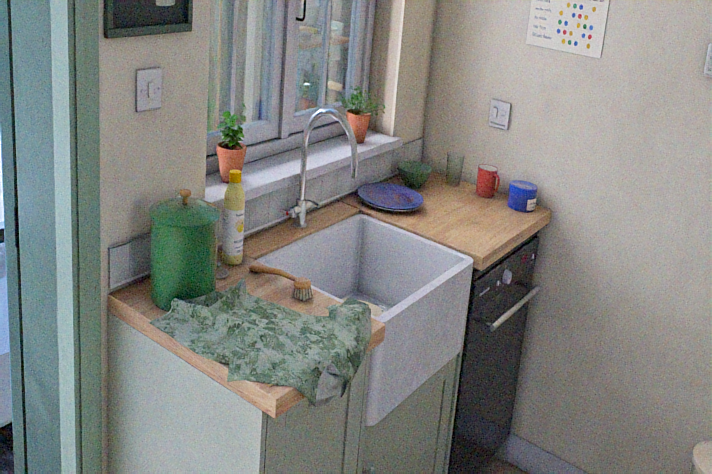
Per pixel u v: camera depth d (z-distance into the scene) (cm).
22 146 197.2
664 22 261.6
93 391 204.4
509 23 297.2
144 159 203.4
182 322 191.7
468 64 311.2
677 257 271.0
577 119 286.1
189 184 219.2
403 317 214.4
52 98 184.8
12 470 293.7
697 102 258.9
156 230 192.6
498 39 301.2
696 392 274.1
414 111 319.7
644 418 287.7
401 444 240.3
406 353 221.2
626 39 270.4
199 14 208.9
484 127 311.0
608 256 286.7
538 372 312.8
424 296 222.9
